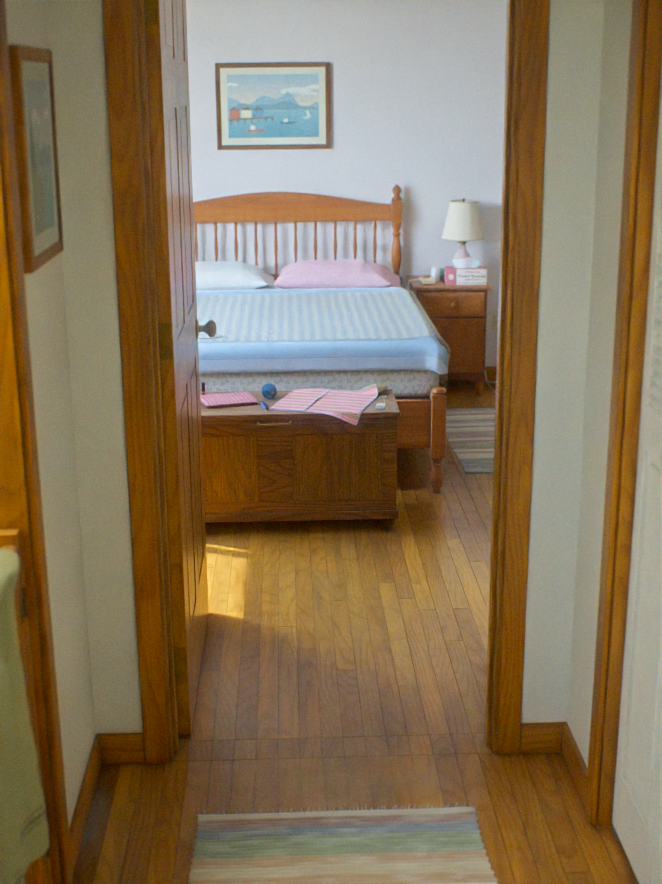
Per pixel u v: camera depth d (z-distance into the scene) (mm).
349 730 3249
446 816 2850
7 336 2229
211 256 6825
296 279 6345
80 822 2759
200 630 3616
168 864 2688
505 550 2961
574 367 2852
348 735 3224
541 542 2973
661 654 2426
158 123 2769
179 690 3172
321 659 3655
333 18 6490
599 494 2753
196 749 3161
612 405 2573
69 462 2785
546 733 3109
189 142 3513
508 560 2967
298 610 3999
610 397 2644
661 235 2376
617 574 2630
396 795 2947
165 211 2825
